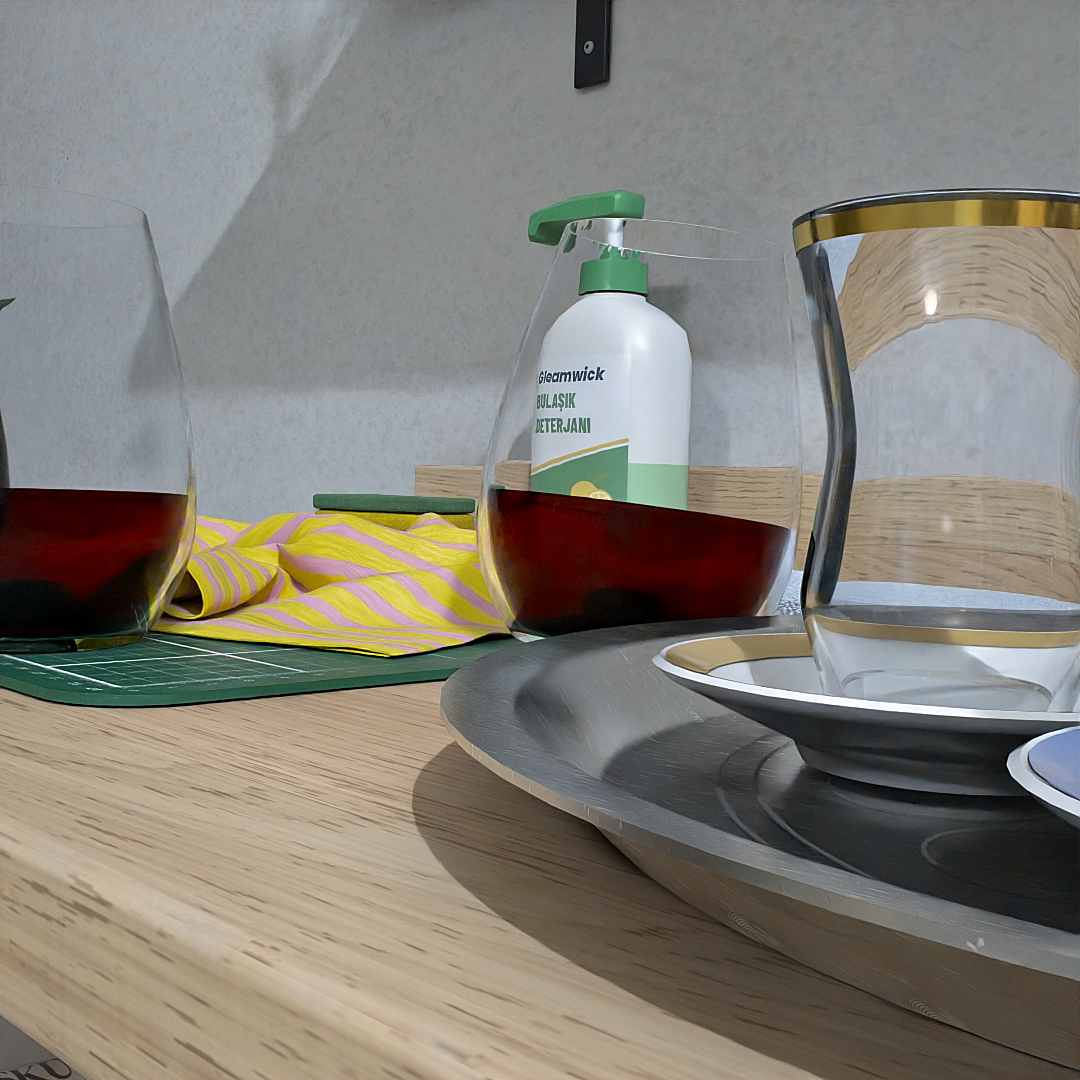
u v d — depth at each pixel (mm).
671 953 163
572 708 266
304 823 218
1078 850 209
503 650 282
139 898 181
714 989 151
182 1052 170
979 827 221
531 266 820
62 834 207
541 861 200
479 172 854
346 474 957
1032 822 225
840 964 148
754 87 700
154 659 374
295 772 254
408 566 511
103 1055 185
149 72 1157
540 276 815
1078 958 105
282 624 433
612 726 278
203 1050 166
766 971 157
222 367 1075
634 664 309
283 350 1013
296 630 426
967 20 614
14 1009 206
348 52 952
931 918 114
